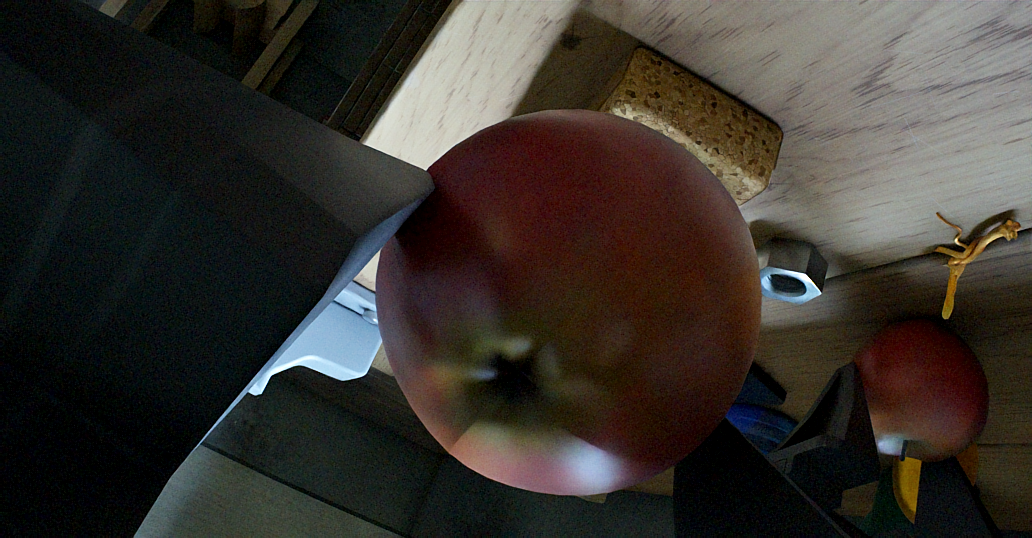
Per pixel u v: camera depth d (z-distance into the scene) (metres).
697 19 0.212
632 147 0.101
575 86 0.267
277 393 1.753
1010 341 0.296
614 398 0.091
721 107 0.232
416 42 1.152
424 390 0.100
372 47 1.811
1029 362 0.305
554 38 0.247
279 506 1.697
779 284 0.317
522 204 0.093
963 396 0.270
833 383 0.302
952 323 0.304
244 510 1.657
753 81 0.226
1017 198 0.219
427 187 0.086
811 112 0.228
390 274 0.105
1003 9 0.163
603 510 1.136
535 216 0.092
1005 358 0.311
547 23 0.241
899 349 0.288
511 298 0.089
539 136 0.102
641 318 0.089
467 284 0.092
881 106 0.211
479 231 0.093
